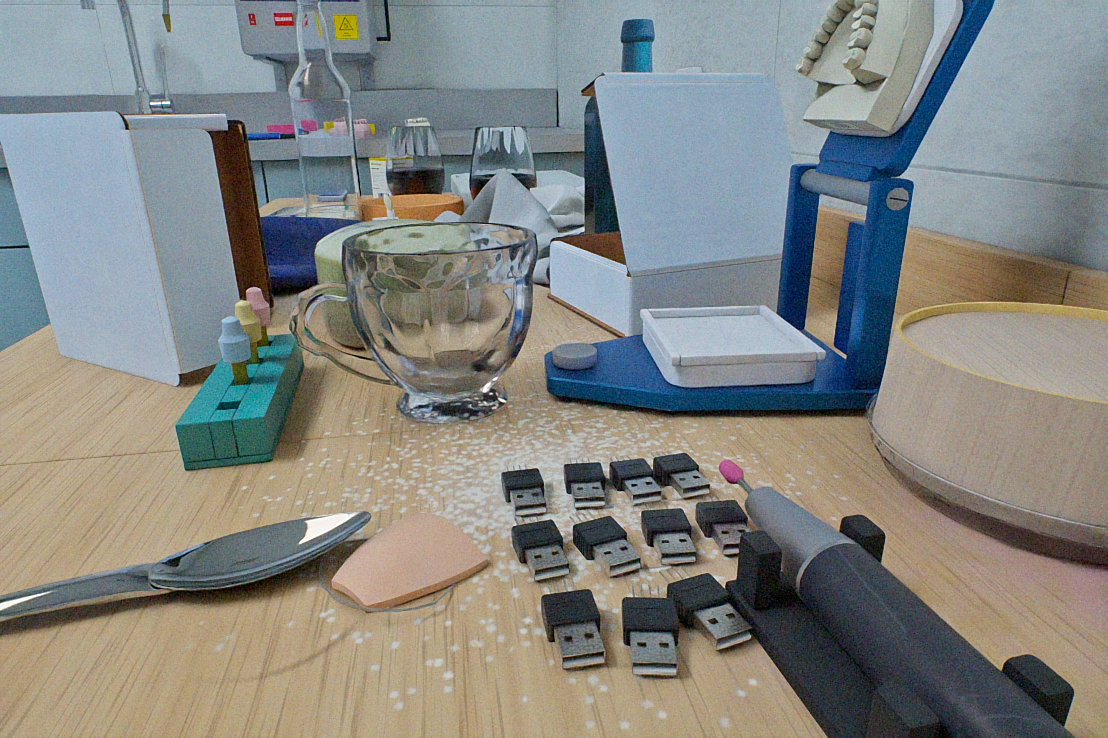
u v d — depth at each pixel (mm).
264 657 195
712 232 460
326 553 233
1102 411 208
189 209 372
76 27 1671
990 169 434
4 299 1279
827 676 177
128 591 212
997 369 246
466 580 226
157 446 322
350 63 1792
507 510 265
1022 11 402
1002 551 235
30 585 227
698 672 187
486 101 1859
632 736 168
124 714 177
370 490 281
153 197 356
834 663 181
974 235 451
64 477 295
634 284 440
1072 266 370
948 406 241
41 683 188
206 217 380
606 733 169
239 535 241
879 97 304
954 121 461
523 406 358
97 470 301
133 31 1622
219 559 234
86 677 189
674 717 173
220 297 395
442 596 214
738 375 338
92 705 180
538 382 389
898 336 272
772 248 478
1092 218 369
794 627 194
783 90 681
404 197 1011
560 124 1878
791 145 673
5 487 288
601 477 273
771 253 477
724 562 232
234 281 400
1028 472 223
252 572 230
